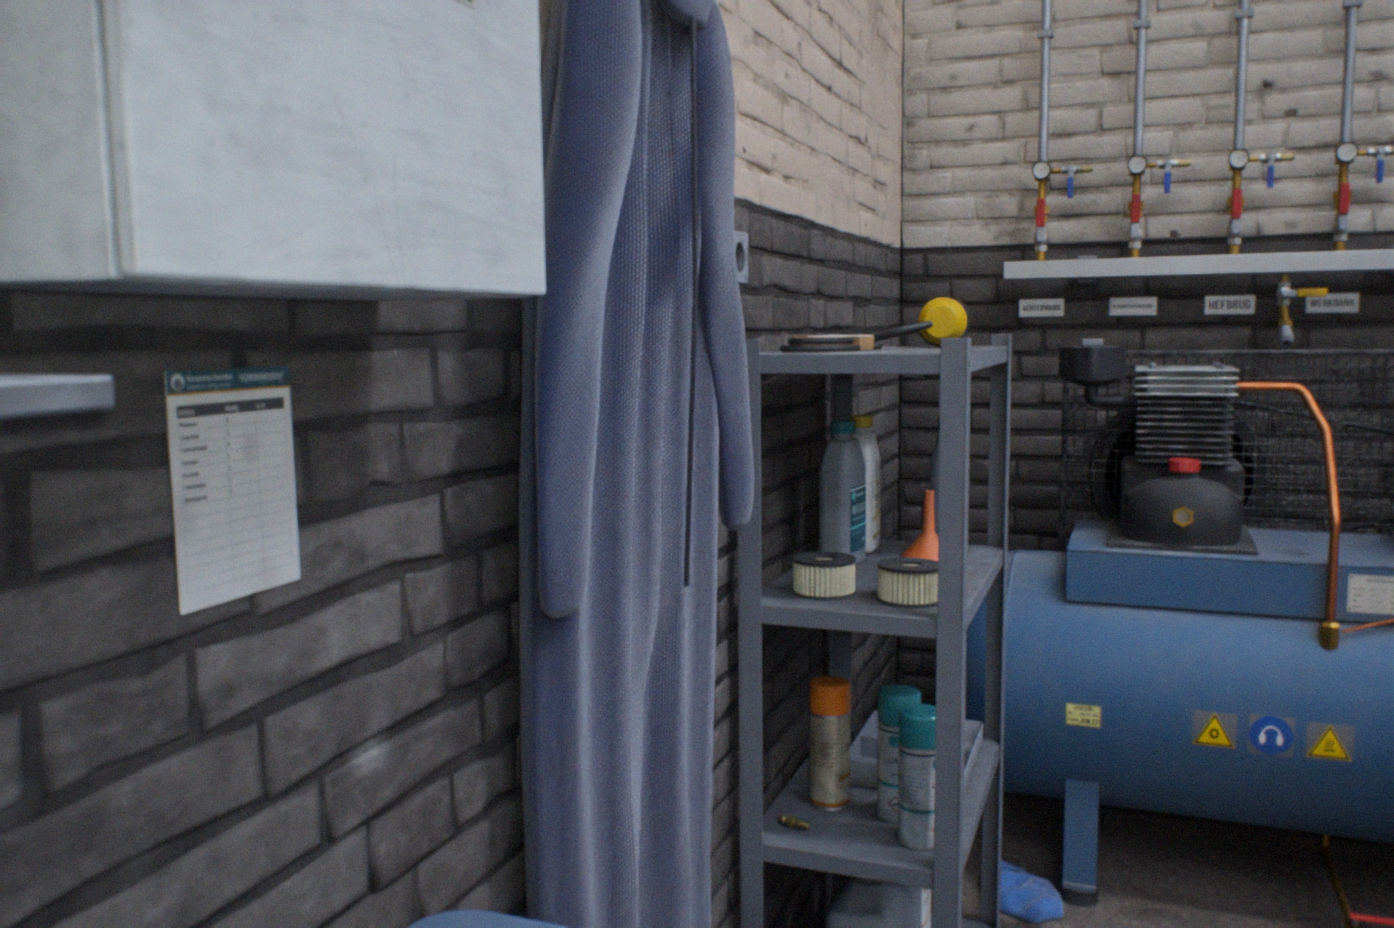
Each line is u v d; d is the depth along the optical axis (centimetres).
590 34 96.5
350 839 85.7
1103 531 229.9
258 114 54.1
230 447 72.2
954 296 271.2
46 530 60.4
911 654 285.0
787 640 193.6
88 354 62.8
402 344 89.7
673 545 122.7
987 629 205.8
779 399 184.2
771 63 175.3
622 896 115.5
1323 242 242.0
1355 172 238.3
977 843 241.9
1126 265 248.9
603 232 98.6
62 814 62.0
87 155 48.1
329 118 58.8
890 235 262.9
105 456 64.2
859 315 236.0
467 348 98.4
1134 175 247.5
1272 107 242.5
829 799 176.9
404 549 90.2
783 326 185.7
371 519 86.2
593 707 109.1
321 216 58.5
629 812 114.6
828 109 207.7
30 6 48.3
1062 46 256.2
